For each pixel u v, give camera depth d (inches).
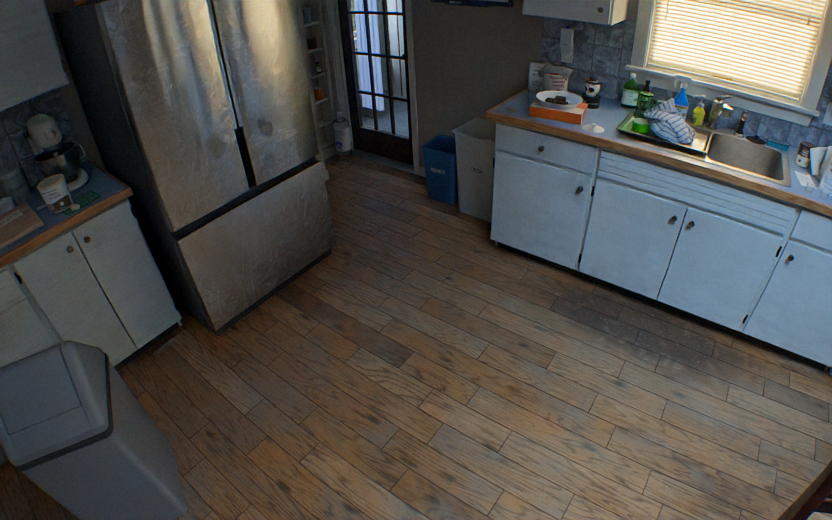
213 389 79.27
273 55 76.91
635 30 86.02
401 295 99.90
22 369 41.29
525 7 86.15
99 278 70.70
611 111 90.54
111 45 53.50
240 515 59.84
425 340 88.96
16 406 40.21
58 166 66.46
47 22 58.08
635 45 87.68
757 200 67.03
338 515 60.55
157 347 87.64
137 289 77.92
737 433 66.74
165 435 70.58
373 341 89.09
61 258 63.78
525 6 86.04
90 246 67.74
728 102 81.72
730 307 79.00
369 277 105.23
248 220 85.33
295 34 79.24
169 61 61.47
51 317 64.51
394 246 114.85
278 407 76.36
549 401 76.02
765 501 56.19
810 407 68.43
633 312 92.56
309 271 107.64
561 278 102.66
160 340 89.31
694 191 73.50
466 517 60.05
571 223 92.66
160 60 60.21
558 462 66.41
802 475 58.31
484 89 116.50
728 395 73.27
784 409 69.06
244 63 72.73
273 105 81.00
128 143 66.47
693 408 72.02
